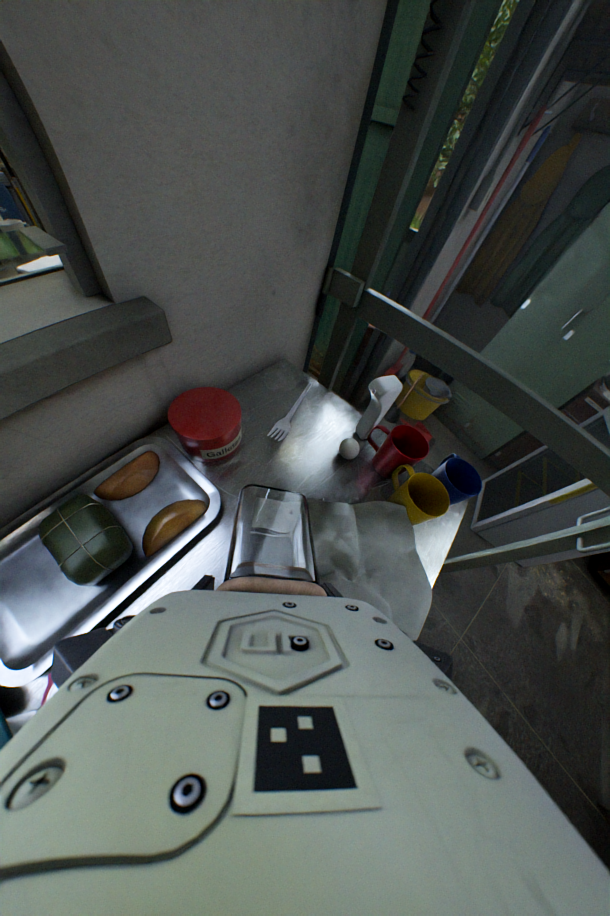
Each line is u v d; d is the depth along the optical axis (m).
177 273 0.290
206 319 0.371
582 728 0.970
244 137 0.231
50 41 0.125
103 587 0.295
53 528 0.271
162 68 0.158
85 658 0.070
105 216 0.199
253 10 0.170
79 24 0.128
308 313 0.568
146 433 0.432
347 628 0.074
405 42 0.633
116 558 0.284
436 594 1.221
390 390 0.379
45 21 0.122
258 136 0.239
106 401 0.332
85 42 0.132
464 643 1.116
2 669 0.216
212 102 0.192
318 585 0.139
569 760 0.895
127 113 0.162
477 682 1.030
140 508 0.355
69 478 0.360
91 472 0.350
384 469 0.452
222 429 0.373
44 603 0.270
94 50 0.135
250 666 0.052
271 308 0.464
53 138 0.145
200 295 0.335
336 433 0.510
